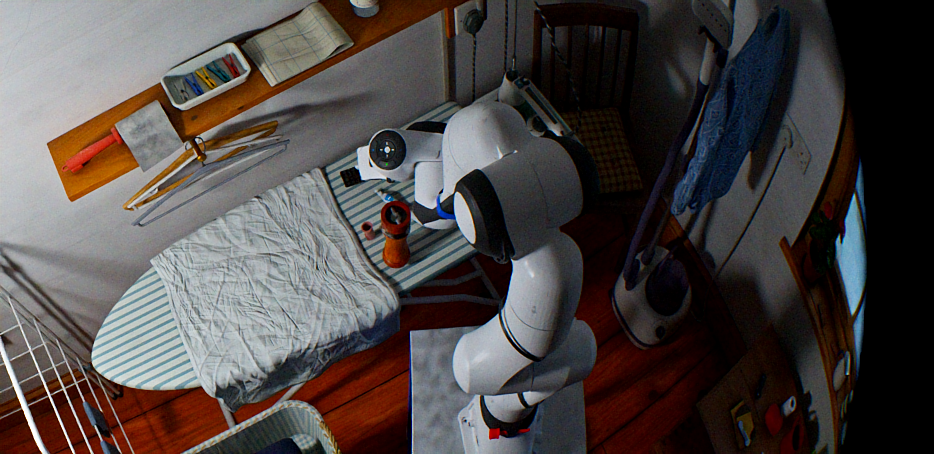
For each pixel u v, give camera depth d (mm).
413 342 1411
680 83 1471
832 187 801
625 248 1842
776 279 1199
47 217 1882
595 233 2069
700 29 939
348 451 2179
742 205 1327
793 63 818
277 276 1636
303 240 1647
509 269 2181
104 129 1621
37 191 1796
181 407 2497
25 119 1604
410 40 1707
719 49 916
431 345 1390
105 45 1500
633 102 1804
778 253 1162
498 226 788
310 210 1672
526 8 1705
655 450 1607
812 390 983
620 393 1811
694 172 1075
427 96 1904
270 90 1482
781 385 1110
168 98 1586
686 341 1737
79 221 1929
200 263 1736
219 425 2410
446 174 1014
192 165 1875
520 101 1474
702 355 1680
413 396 1362
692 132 1503
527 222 778
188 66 1575
